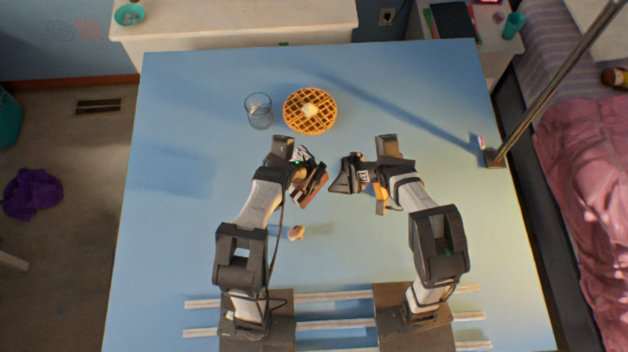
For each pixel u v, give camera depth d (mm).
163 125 1454
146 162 1397
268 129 1449
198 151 1414
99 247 2142
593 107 1770
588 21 1874
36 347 1951
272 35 1678
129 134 2409
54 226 2186
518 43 1941
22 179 2218
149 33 1609
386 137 1075
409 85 1525
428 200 893
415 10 2121
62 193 2260
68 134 2407
